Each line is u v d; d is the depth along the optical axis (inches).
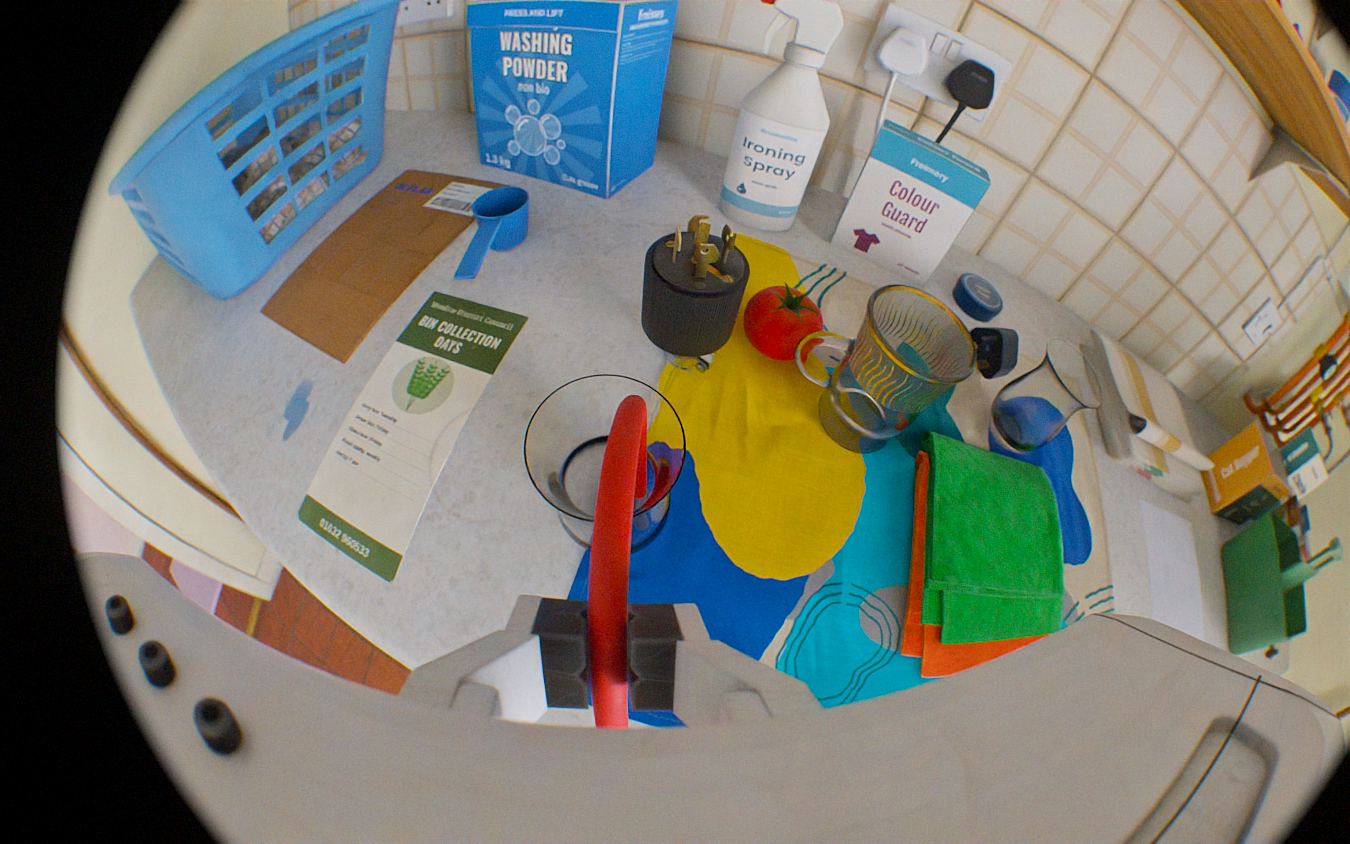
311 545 6.39
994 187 16.95
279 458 7.00
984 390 14.39
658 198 16.19
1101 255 17.26
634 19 10.01
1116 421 14.54
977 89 12.72
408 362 9.78
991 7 10.38
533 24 9.76
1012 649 9.06
